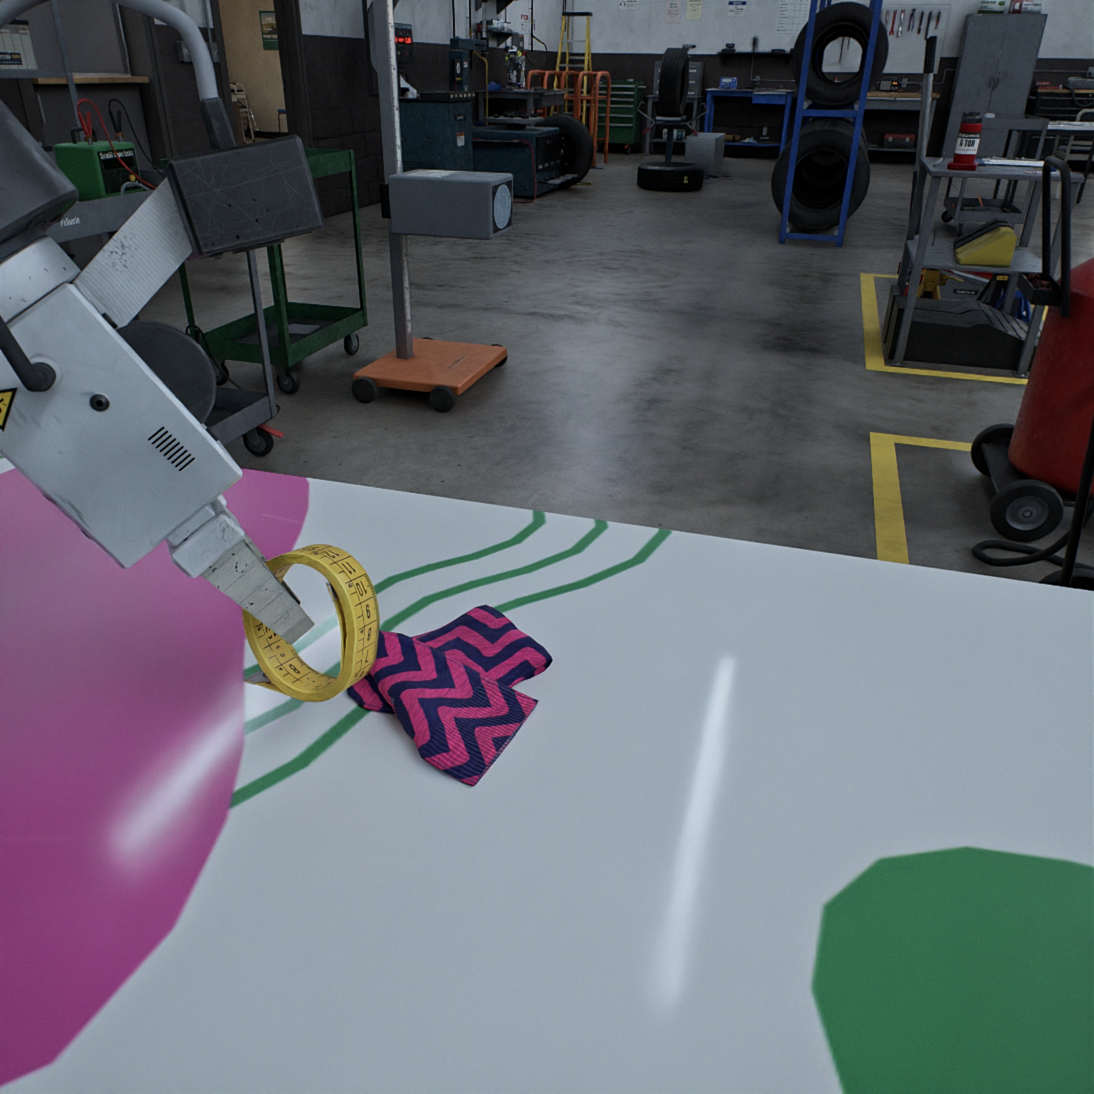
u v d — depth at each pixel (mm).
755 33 12536
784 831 363
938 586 538
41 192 285
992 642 486
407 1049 280
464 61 8634
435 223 3188
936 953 314
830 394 3577
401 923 321
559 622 497
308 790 380
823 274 5686
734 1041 284
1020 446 2528
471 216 3138
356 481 2768
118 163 2521
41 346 290
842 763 399
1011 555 2402
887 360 4010
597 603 515
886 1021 291
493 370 3796
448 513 616
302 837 357
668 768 395
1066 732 420
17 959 306
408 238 6648
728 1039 285
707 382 3692
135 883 335
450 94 6809
